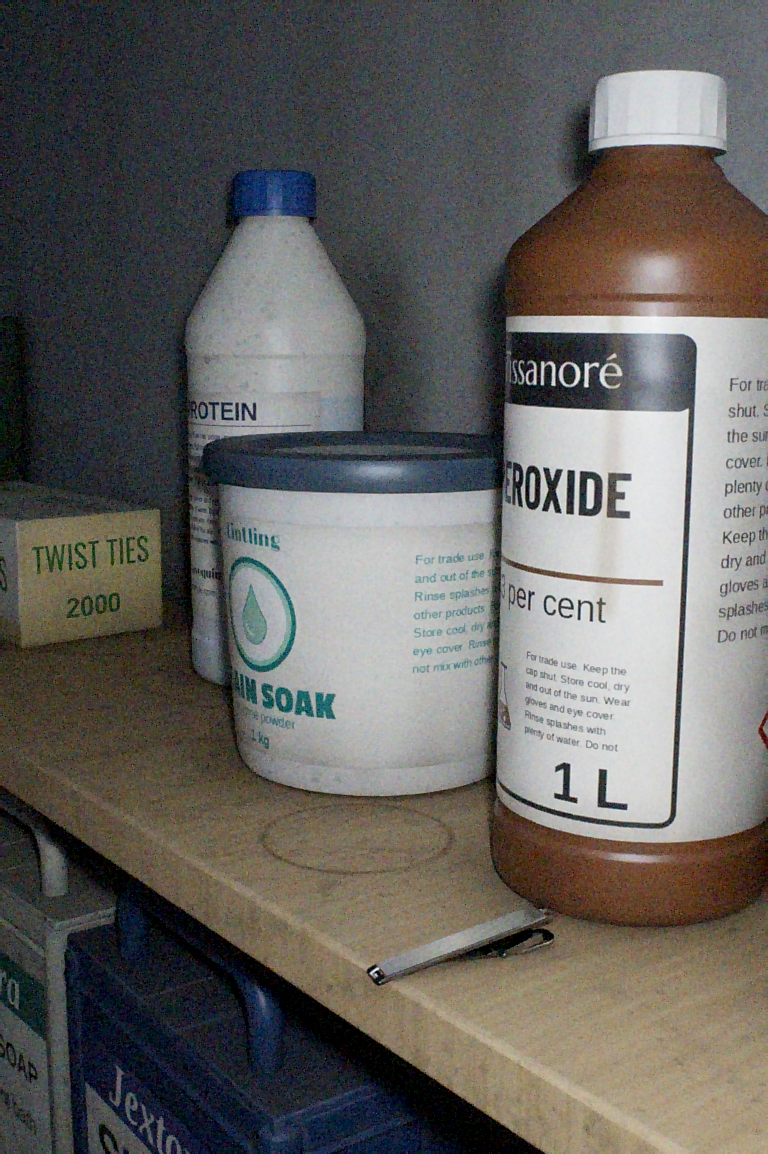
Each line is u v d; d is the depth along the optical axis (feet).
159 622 2.615
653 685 1.262
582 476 1.252
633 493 1.235
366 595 1.608
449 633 1.642
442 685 1.654
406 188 2.185
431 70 2.107
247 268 2.084
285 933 1.344
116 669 2.302
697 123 1.253
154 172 2.824
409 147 2.168
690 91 1.248
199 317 2.104
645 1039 1.107
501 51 1.981
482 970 1.227
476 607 1.656
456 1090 1.149
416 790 1.678
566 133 1.897
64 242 3.195
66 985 2.184
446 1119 1.793
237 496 1.670
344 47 2.275
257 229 2.103
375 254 2.266
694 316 1.204
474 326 2.091
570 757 1.301
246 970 1.743
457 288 2.113
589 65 1.850
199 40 2.634
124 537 2.540
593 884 1.307
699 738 1.275
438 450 1.841
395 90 2.181
